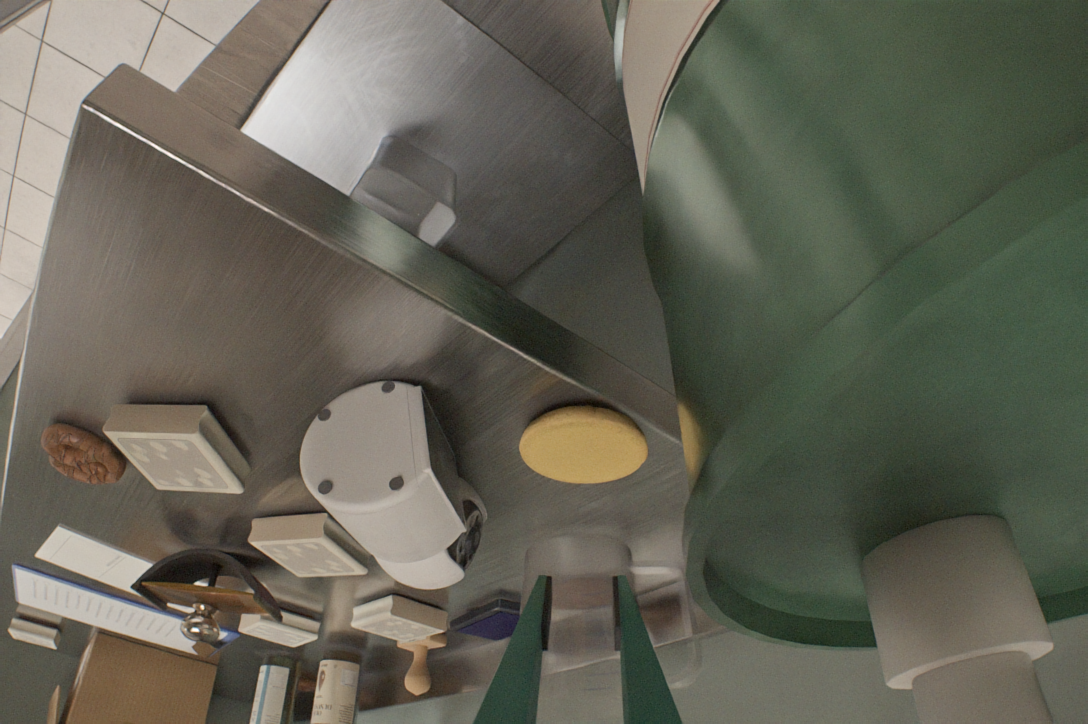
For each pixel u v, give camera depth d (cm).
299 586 65.2
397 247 32.1
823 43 14.4
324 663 82.5
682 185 20.1
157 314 32.9
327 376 36.9
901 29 12.3
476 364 35.8
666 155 22.1
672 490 46.8
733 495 14.0
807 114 14.0
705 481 14.6
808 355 11.3
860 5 13.7
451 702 84.3
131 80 25.1
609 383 39.2
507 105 93.2
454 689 79.8
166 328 33.7
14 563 68.2
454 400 38.4
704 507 14.6
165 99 26.0
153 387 38.1
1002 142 9.4
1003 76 9.9
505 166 101.7
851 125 12.6
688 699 57.4
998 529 17.6
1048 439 14.6
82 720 83.3
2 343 133.7
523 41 48.8
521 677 17.4
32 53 102.8
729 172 16.7
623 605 21.4
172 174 25.9
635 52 28.7
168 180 26.2
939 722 15.8
